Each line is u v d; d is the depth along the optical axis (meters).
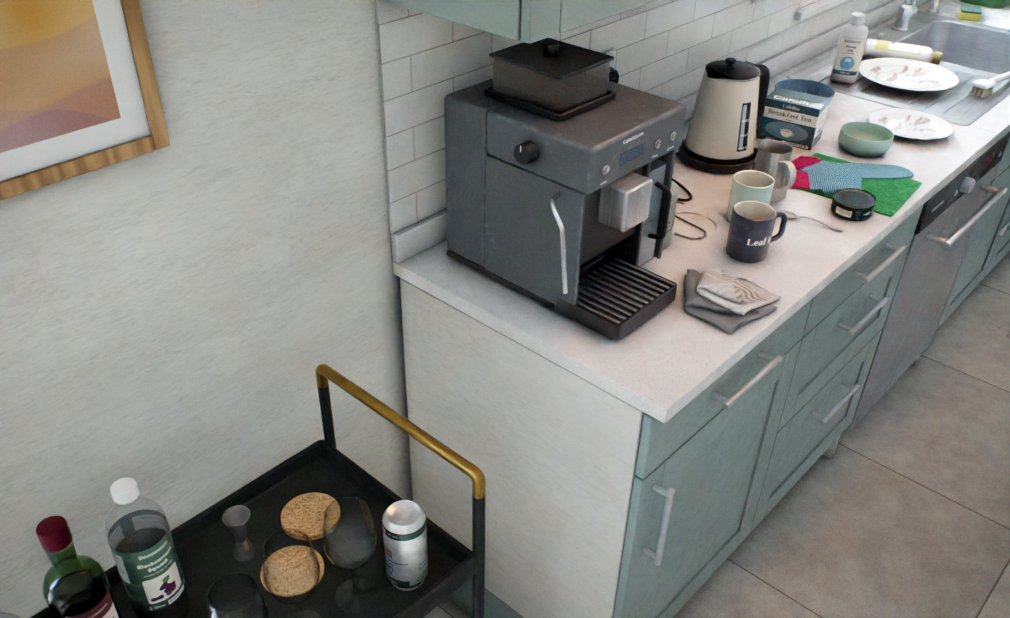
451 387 1.725
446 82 1.584
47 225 1.158
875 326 2.197
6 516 1.292
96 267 1.235
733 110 1.942
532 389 1.549
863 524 2.346
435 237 1.719
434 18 1.500
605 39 1.884
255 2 1.248
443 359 1.703
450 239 1.654
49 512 1.345
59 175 1.122
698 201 1.898
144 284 1.304
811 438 2.210
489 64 1.648
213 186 1.322
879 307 1.994
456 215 1.611
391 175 1.578
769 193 1.765
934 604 2.141
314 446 1.615
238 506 1.420
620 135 1.371
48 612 1.318
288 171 1.414
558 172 1.391
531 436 1.611
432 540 1.475
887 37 2.847
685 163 2.046
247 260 1.427
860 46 2.440
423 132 1.593
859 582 2.191
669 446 1.476
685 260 1.697
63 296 1.216
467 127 1.491
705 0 2.116
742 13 2.274
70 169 1.129
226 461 1.578
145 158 1.222
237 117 1.304
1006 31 2.919
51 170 1.111
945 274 2.558
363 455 1.869
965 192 2.228
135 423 1.395
